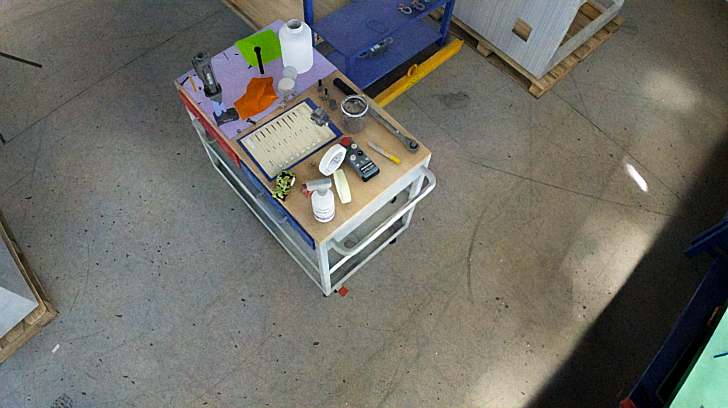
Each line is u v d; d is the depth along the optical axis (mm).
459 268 2395
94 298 2175
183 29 3038
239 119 1698
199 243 2354
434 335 2229
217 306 2215
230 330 2168
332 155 1521
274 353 2136
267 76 1801
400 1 2666
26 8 3094
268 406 2025
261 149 1642
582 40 3008
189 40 2993
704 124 3004
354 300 2281
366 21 2566
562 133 2847
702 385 1359
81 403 1942
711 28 3537
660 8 3571
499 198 2600
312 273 2133
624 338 2276
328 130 1699
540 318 2300
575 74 3096
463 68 3031
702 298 2211
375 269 2361
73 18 3052
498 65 3048
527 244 2483
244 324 2186
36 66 2773
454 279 2366
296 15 2977
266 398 2040
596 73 3121
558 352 2226
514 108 2908
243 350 2130
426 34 2997
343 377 2110
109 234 2335
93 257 2270
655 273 2455
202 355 2103
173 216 2411
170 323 2157
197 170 2546
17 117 2632
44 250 2261
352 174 1626
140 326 2136
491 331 2255
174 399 2000
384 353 2174
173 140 2625
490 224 2522
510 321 2284
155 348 2096
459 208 2553
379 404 2066
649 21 3467
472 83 2976
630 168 2769
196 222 2405
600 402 2121
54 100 2707
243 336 2160
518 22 3117
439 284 2348
